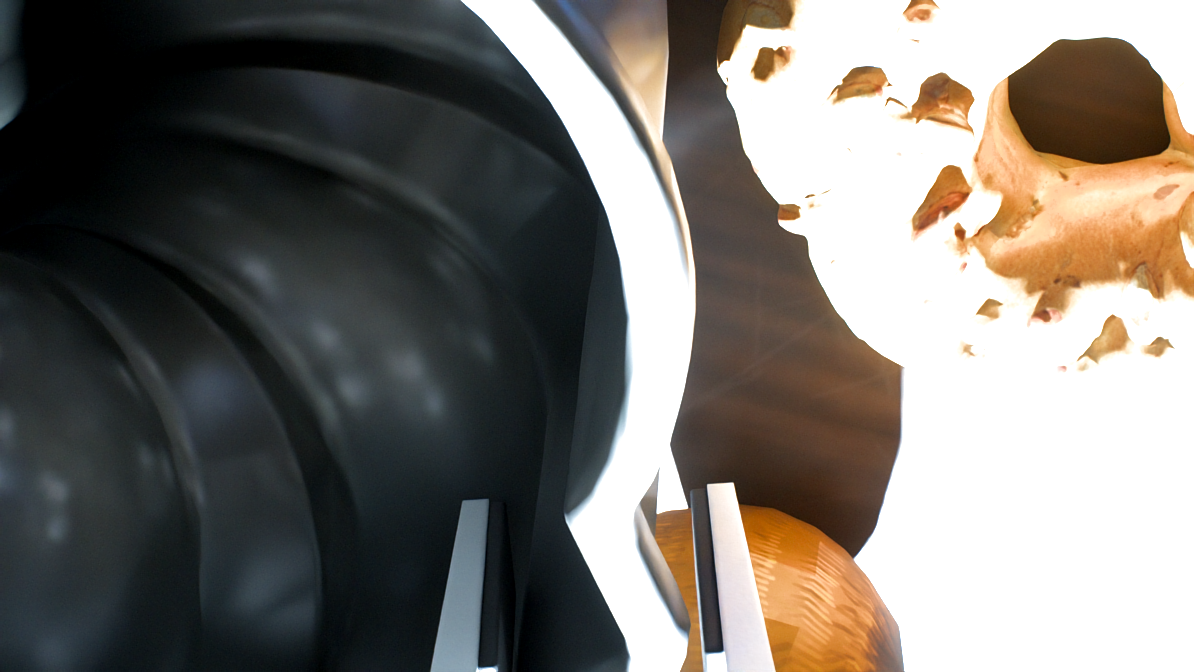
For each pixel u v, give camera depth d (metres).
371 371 0.322
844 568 0.308
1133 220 0.267
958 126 0.257
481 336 0.310
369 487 0.319
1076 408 0.282
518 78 0.280
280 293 0.321
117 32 0.281
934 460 0.318
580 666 0.229
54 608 0.349
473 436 0.313
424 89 0.299
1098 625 0.328
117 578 0.348
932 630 0.337
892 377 0.312
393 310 0.319
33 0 0.270
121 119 0.290
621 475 0.207
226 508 0.336
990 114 0.269
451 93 0.296
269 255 0.318
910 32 0.251
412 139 0.301
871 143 0.259
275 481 0.337
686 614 0.222
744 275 0.308
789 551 0.304
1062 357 0.272
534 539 0.257
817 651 0.293
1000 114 0.272
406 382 0.320
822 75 0.255
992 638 0.335
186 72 0.294
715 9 0.285
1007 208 0.269
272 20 0.288
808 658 0.292
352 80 0.301
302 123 0.300
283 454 0.338
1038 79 0.280
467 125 0.299
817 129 0.259
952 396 0.311
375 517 0.317
